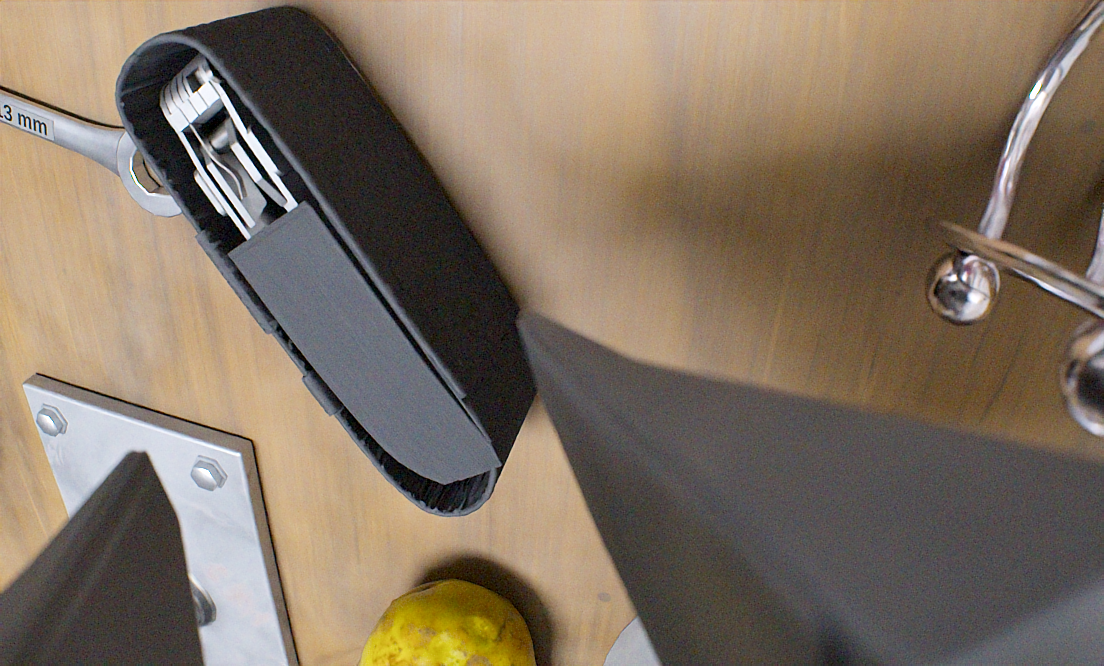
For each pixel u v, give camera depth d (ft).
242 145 0.543
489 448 0.592
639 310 0.645
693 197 0.587
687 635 0.240
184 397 0.868
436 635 0.753
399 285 0.556
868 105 0.517
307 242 0.543
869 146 0.529
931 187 0.528
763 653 0.175
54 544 0.259
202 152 0.562
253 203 0.574
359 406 0.614
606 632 0.842
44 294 0.866
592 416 0.262
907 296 0.571
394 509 0.847
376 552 0.892
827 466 0.178
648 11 0.533
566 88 0.577
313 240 0.541
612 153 0.590
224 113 0.598
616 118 0.576
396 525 0.858
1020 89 0.479
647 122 0.571
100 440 0.919
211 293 0.779
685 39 0.534
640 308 0.644
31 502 1.106
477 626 0.771
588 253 0.635
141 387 0.885
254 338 0.790
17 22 0.696
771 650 0.169
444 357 0.566
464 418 0.582
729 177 0.571
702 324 0.634
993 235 0.475
